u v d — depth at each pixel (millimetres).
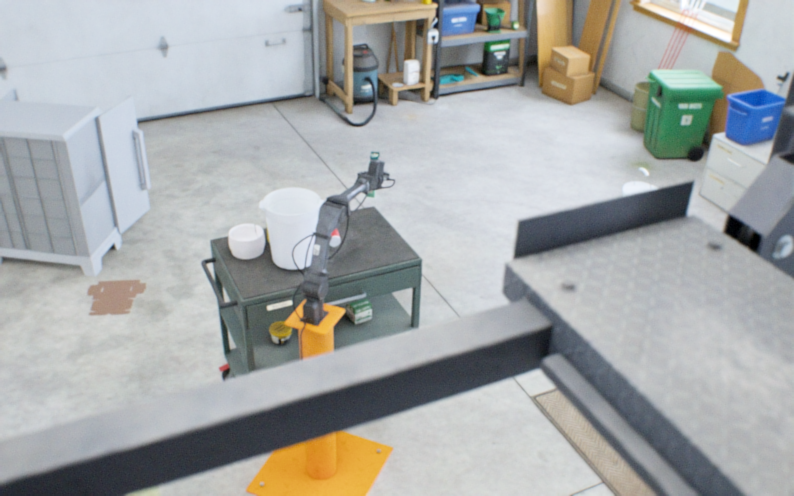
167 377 3830
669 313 1365
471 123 6540
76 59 5950
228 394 1221
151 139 6157
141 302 4343
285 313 3142
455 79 6973
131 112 4667
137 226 5031
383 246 3380
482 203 5382
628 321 1343
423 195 5459
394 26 6389
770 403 1174
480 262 4760
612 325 1333
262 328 3466
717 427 1130
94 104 6184
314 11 6537
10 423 3530
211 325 4186
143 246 4831
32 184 4275
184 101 6493
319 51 6840
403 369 1286
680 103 5753
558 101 7015
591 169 5868
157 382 3797
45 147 4131
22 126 4147
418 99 6966
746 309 1379
